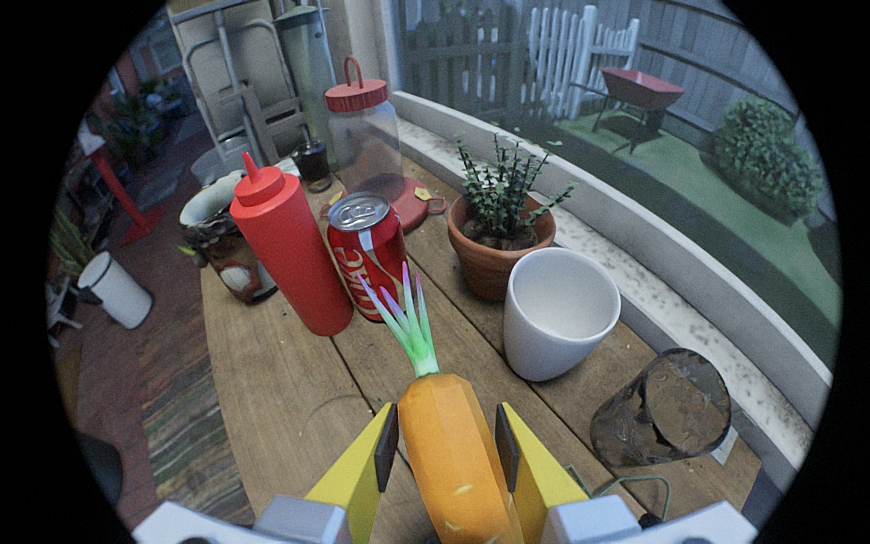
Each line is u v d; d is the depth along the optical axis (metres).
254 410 0.238
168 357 1.106
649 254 0.282
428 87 0.507
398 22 0.455
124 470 0.735
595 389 0.244
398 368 0.266
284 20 0.285
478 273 0.265
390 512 0.189
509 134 0.384
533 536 0.055
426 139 0.498
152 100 3.956
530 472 0.065
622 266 0.297
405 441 0.098
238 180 0.269
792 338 0.165
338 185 0.467
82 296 0.858
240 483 0.798
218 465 0.828
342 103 0.259
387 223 0.219
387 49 0.477
